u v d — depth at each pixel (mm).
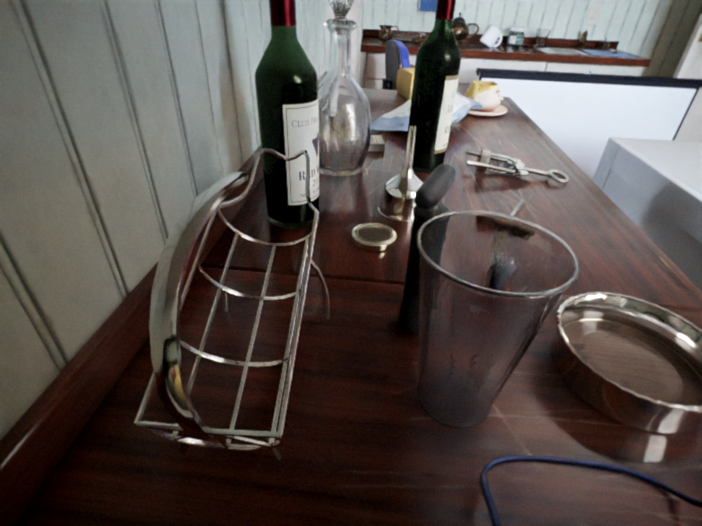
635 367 364
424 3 2527
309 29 1053
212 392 336
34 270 269
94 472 279
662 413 304
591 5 2478
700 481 288
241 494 270
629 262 522
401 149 853
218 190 226
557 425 322
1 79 235
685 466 297
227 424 312
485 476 272
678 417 305
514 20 2566
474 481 283
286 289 452
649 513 269
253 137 685
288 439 304
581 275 494
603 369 361
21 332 263
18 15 244
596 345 385
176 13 415
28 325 268
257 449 275
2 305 248
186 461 287
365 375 356
